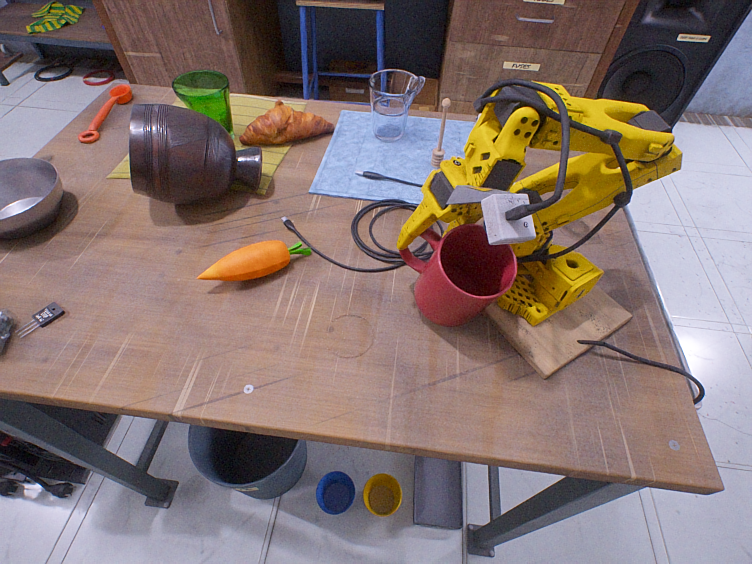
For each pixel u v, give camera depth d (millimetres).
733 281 1639
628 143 332
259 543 1050
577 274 427
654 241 1767
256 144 694
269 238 561
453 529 1081
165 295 497
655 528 1096
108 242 548
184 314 481
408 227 403
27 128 2155
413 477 1157
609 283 529
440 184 376
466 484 1150
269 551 1040
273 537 1058
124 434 1207
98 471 849
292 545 1049
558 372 449
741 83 2289
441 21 2233
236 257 483
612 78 1977
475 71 1723
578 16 1524
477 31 1605
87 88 2425
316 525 1078
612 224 598
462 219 421
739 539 1085
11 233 524
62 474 1110
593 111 339
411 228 400
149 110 500
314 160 672
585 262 437
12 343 452
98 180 626
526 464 392
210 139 522
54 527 1059
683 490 395
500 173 334
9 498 1096
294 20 2320
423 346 464
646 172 366
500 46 1636
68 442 735
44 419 677
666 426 415
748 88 2305
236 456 1174
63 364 438
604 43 1583
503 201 303
